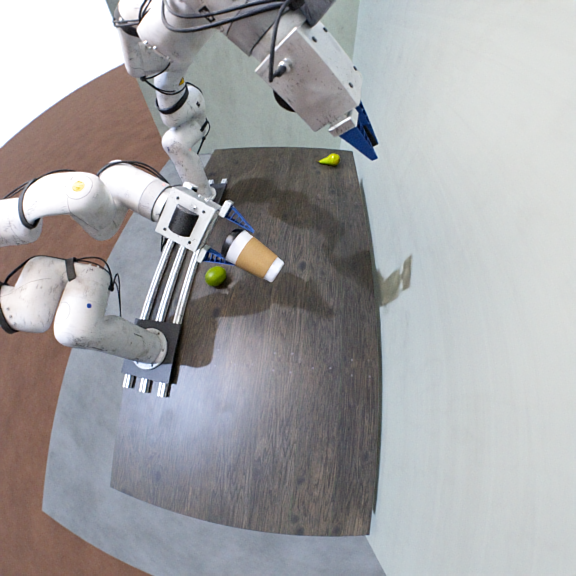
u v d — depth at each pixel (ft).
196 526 3.066
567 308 0.455
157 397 1.798
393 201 2.268
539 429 0.472
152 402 1.776
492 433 0.688
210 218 1.156
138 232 6.301
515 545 0.351
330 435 1.659
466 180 1.025
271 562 2.755
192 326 2.095
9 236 0.701
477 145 0.881
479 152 0.876
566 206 0.443
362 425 1.681
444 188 1.268
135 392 1.809
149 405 1.763
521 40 0.398
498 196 0.788
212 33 0.521
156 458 1.555
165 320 2.125
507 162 0.696
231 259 1.243
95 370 4.445
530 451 0.476
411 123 1.672
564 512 0.264
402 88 1.751
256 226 2.605
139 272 5.632
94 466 3.437
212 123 6.803
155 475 1.485
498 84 0.616
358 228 2.563
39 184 0.658
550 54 0.315
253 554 2.834
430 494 0.953
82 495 3.076
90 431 3.792
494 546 0.424
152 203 1.053
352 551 2.808
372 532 1.454
